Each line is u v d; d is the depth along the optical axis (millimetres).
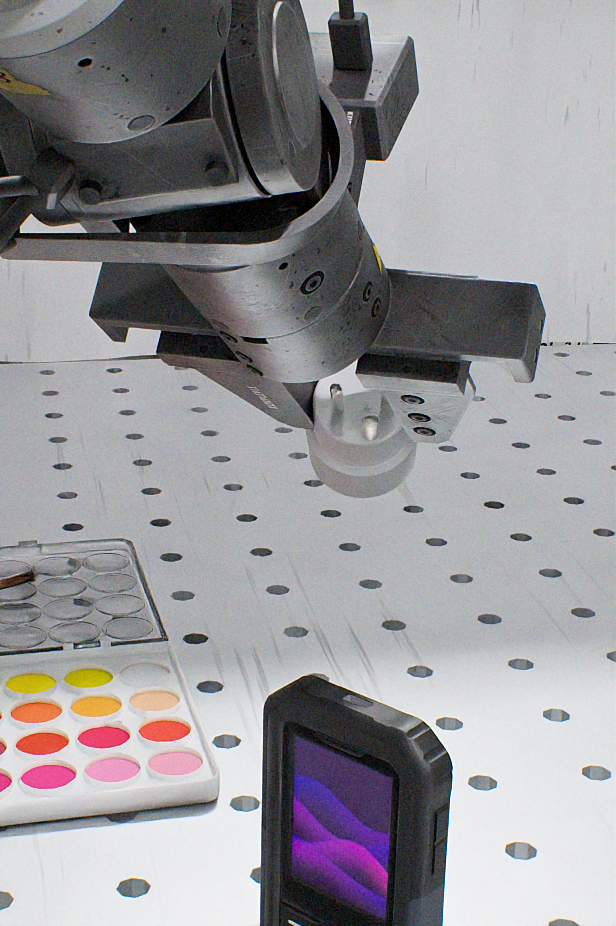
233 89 378
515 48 1214
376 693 743
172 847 623
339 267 469
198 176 386
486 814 650
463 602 838
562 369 1234
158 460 1026
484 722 720
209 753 671
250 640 791
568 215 1269
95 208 407
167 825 637
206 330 534
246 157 392
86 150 383
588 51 1227
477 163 1237
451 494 982
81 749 677
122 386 1169
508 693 746
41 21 314
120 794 640
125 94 347
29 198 388
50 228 1188
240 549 896
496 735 710
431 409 564
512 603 838
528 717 726
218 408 1126
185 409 1123
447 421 573
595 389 1188
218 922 580
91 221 440
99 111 351
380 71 521
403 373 520
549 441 1078
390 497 975
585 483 1005
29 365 1212
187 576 860
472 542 913
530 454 1053
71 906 587
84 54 328
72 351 1224
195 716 699
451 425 577
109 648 756
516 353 500
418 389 527
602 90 1238
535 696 744
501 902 595
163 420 1100
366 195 1232
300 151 404
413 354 514
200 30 351
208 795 651
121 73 340
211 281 447
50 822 637
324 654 779
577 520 947
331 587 851
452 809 653
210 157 382
